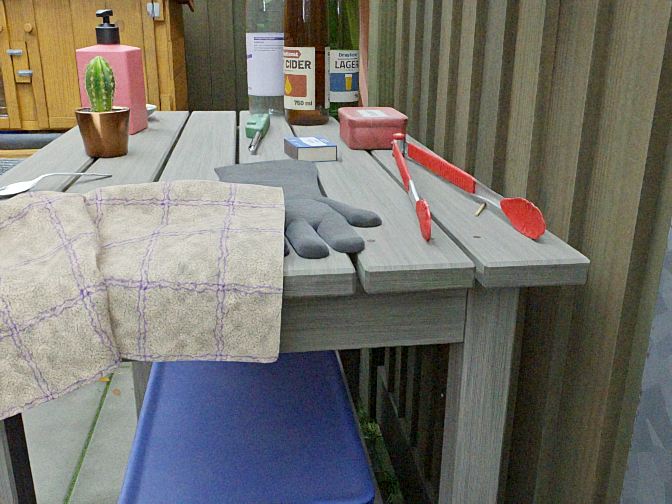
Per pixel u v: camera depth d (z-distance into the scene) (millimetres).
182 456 795
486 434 607
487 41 800
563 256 513
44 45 2020
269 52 1181
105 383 1736
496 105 752
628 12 505
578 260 509
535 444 685
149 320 464
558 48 624
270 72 1193
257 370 991
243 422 863
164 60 2096
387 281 492
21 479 577
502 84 738
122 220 529
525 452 721
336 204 608
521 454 736
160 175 821
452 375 615
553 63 638
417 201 584
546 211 655
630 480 471
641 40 483
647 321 499
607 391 538
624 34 512
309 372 986
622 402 541
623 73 513
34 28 1996
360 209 595
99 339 451
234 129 1097
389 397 1408
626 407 534
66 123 2098
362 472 765
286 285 481
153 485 745
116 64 992
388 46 1298
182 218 533
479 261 511
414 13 1098
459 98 908
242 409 892
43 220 498
